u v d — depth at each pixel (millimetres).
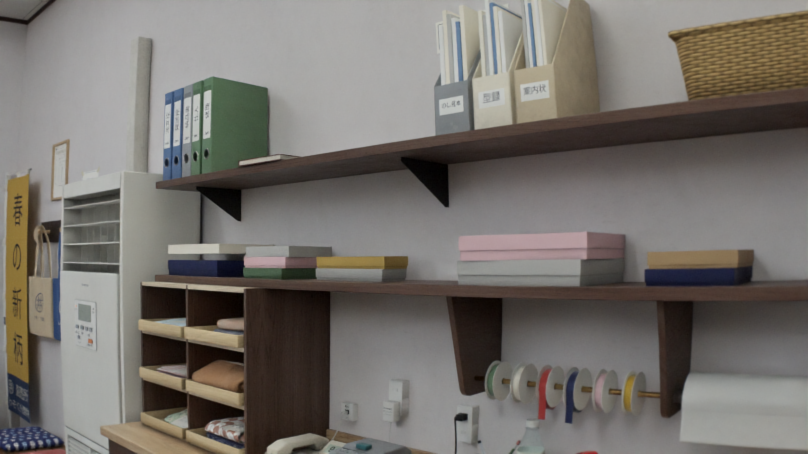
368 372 1968
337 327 2072
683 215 1283
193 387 2055
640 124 1163
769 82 953
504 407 1611
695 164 1262
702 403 1081
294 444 1838
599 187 1444
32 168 4204
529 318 1574
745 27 975
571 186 1501
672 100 1303
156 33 3007
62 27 3948
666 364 1130
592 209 1457
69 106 3759
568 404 1323
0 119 4381
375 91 1986
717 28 1016
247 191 2437
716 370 1201
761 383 1006
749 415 1004
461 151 1556
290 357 1986
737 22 983
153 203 2489
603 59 1434
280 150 2306
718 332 1205
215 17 2644
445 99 1485
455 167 1762
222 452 1929
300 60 2245
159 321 2282
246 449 1872
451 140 1458
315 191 2169
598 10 1440
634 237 1373
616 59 1408
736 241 1185
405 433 1849
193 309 2131
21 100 4476
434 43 1821
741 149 1178
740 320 1168
